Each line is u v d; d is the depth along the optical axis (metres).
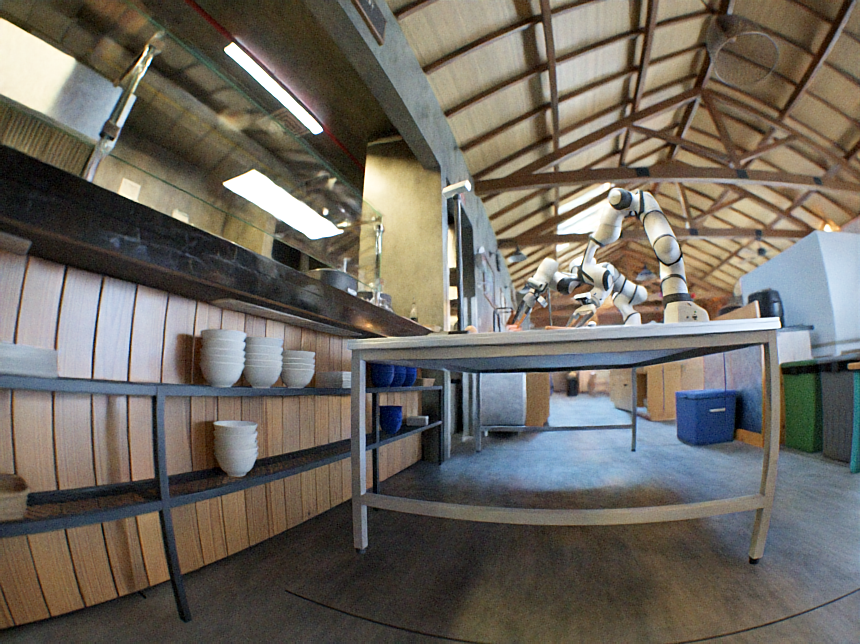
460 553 0.995
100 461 0.526
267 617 0.588
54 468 0.417
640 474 1.655
